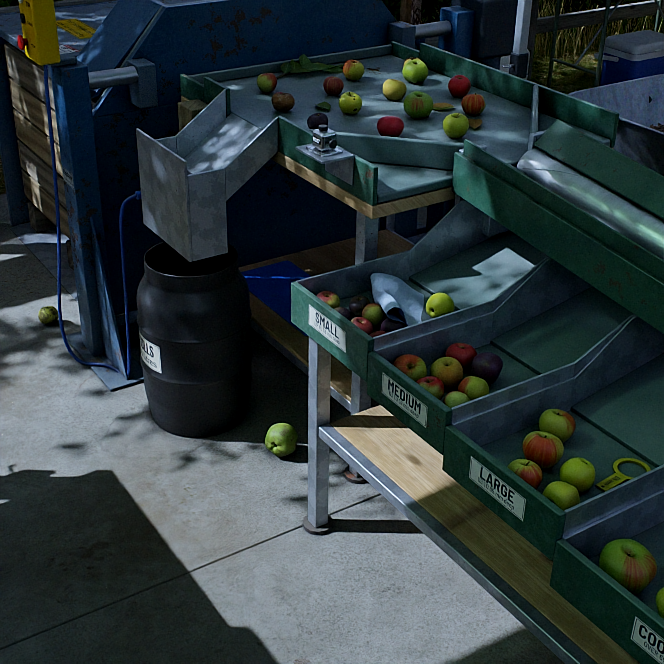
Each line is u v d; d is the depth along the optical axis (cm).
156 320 285.4
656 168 371.7
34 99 381.2
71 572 254.2
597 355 214.2
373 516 274.3
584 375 214.6
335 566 257.4
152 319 286.3
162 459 294.7
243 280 294.6
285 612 243.6
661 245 228.0
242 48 334.8
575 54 684.4
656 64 589.4
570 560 175.8
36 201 414.2
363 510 276.3
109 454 296.4
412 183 248.7
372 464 239.3
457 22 364.3
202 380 292.5
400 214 403.1
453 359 216.4
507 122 289.9
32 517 272.0
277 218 371.5
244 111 295.2
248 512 275.0
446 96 310.5
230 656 231.6
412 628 239.7
